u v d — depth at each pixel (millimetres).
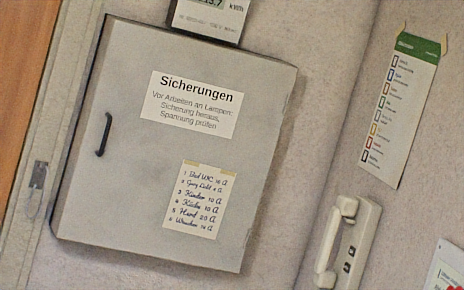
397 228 2349
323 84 2672
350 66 2681
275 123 2540
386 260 2362
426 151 2309
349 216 2459
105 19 2493
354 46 2674
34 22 2474
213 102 2493
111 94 2431
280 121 2543
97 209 2473
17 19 2464
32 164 2519
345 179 2626
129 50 2423
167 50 2444
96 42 2515
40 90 2504
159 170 2492
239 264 2584
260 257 2716
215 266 2570
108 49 2411
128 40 2418
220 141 2515
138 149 2470
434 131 2298
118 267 2629
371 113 2578
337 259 2505
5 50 2470
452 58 2298
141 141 2468
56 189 2556
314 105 2677
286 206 2708
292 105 2663
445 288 2105
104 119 2438
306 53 2647
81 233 2474
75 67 2502
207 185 2527
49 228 2569
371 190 2493
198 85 2477
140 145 2470
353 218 2477
